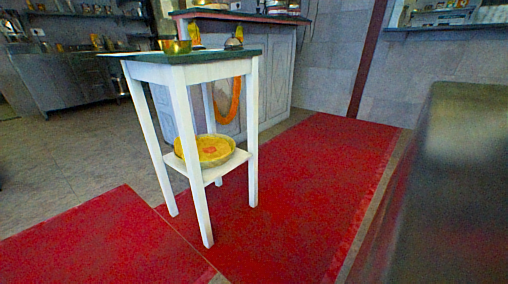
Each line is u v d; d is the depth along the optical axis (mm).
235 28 1580
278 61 2180
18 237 1125
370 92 2437
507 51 1674
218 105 1723
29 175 1670
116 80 3394
